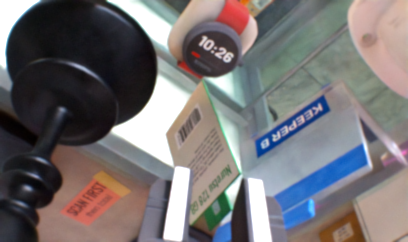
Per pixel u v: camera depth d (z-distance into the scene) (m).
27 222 0.192
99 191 0.487
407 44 0.265
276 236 0.118
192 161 0.333
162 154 0.504
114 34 0.292
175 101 0.610
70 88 0.265
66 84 0.264
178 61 0.304
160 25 0.746
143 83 0.322
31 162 0.217
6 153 0.377
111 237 0.553
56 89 0.264
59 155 0.446
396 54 0.292
